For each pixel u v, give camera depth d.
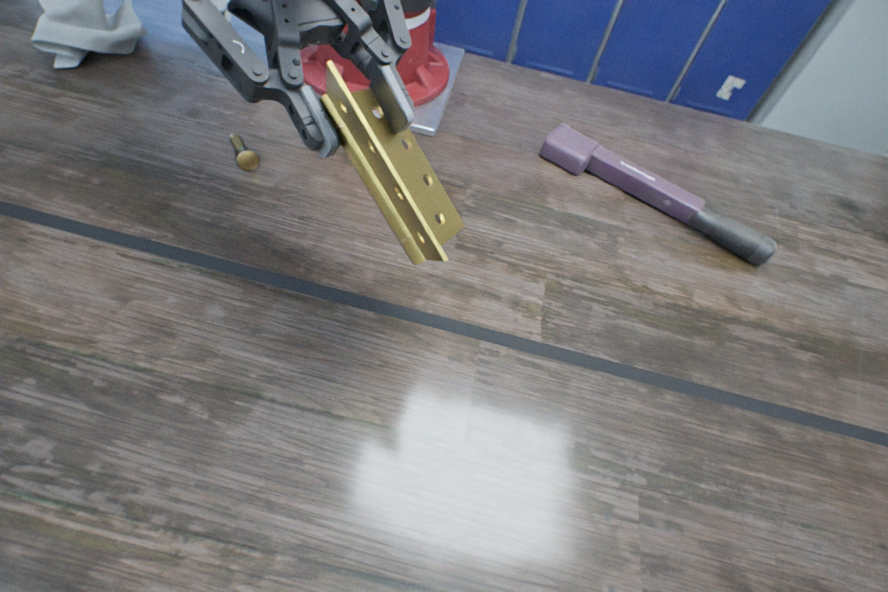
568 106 0.697
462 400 0.389
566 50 1.681
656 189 0.564
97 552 0.291
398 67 0.597
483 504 0.343
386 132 0.319
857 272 0.569
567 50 1.680
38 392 0.342
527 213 0.540
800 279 0.545
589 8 1.567
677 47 1.610
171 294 0.406
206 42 0.269
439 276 0.465
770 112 1.674
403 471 0.348
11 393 0.338
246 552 0.303
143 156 0.500
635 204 0.581
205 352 0.380
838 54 1.500
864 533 0.374
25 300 0.382
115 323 0.383
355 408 0.371
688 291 0.505
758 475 0.390
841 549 0.364
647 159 0.645
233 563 0.298
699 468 0.386
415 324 0.427
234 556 0.300
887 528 0.380
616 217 0.561
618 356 0.440
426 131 0.595
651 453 0.387
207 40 0.268
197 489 0.320
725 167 0.663
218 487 0.323
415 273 0.462
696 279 0.518
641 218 0.567
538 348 0.431
